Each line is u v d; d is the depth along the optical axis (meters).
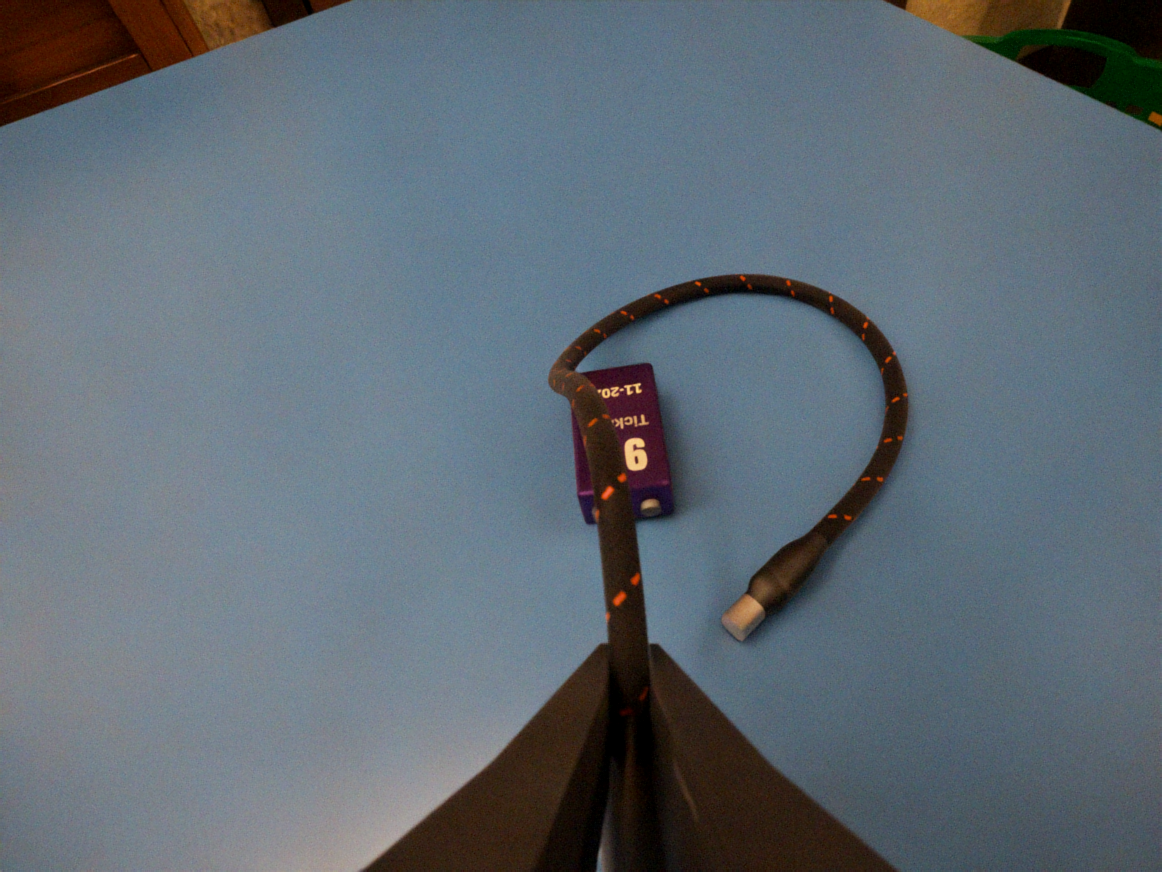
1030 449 0.204
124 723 0.194
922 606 0.182
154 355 0.284
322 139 0.366
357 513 0.224
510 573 0.204
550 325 0.262
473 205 0.313
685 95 0.341
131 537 0.232
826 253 0.263
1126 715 0.161
